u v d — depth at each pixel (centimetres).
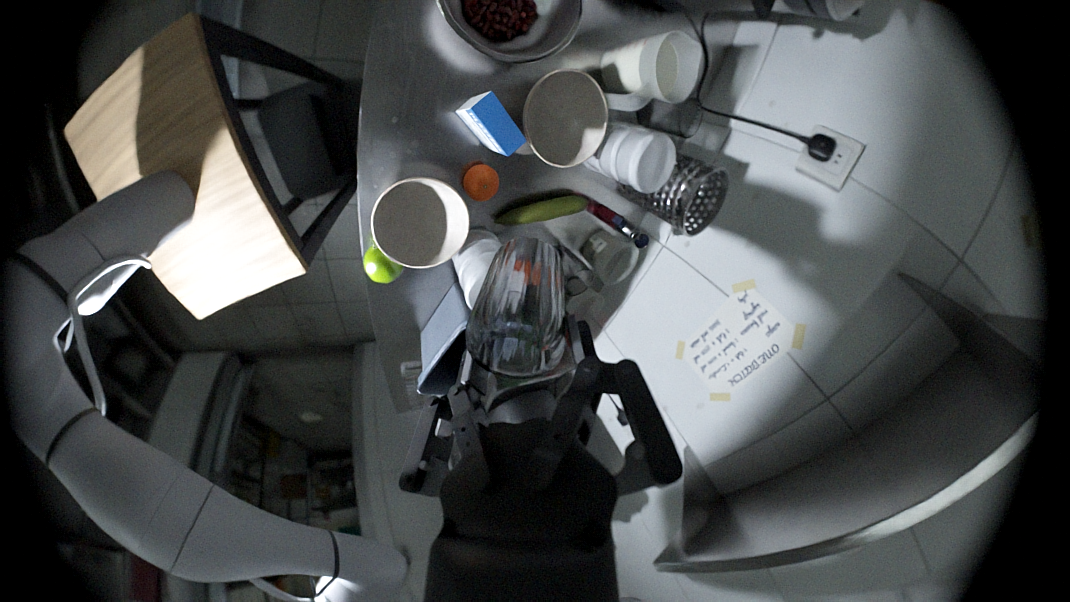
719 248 36.3
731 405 34.4
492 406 62.0
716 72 26.3
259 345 100.4
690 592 30.7
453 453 105.8
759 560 12.2
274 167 56.2
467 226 29.3
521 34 17.2
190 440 46.5
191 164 10.8
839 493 10.0
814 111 15.3
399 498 83.6
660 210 33.6
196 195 13.3
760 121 23.9
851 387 16.1
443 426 13.5
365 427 102.7
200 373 69.8
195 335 69.6
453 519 7.5
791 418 24.2
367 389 119.0
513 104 24.4
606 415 65.0
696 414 40.9
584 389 10.1
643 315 53.6
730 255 34.5
